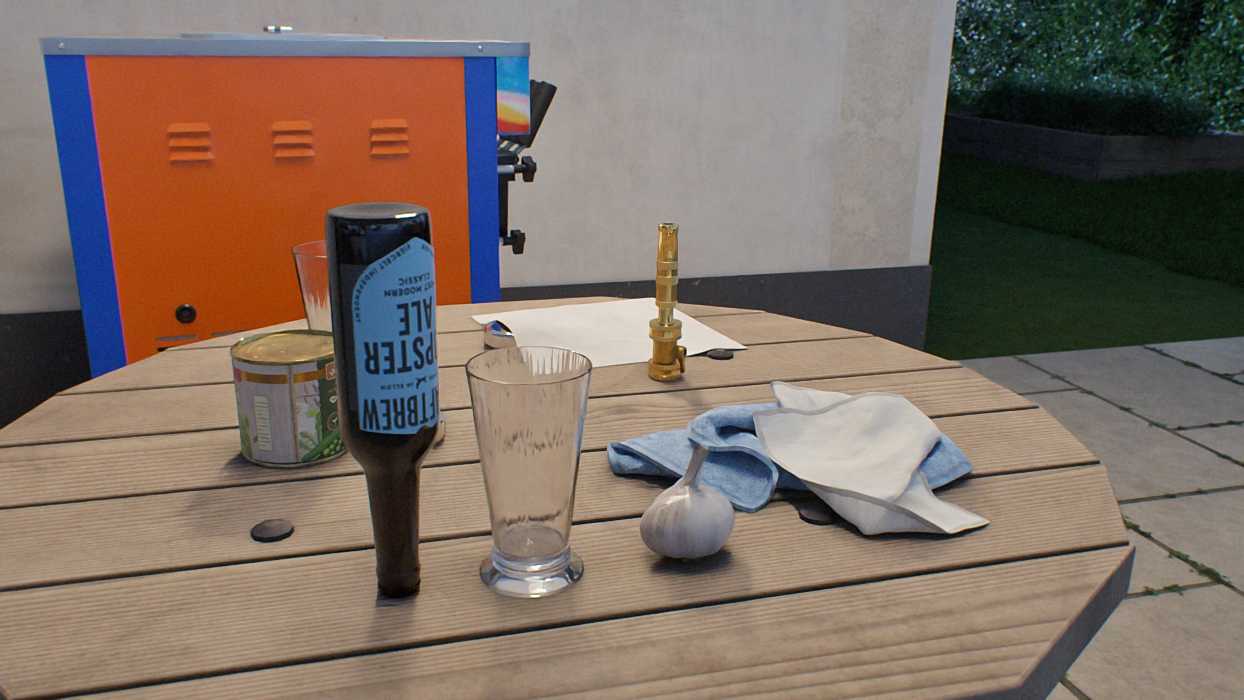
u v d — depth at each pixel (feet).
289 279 5.201
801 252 8.818
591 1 7.715
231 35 4.934
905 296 9.205
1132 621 5.343
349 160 5.148
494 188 5.472
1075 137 21.279
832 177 8.691
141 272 4.928
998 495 2.472
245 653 1.807
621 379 3.247
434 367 1.863
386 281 1.744
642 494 2.448
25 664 1.766
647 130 8.127
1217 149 21.352
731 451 2.515
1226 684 4.835
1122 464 7.299
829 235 8.844
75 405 2.956
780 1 8.117
